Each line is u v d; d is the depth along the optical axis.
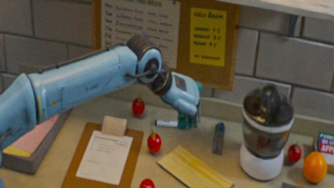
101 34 1.787
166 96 1.194
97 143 1.672
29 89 0.932
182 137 1.734
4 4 1.842
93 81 1.026
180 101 1.212
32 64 1.917
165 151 1.672
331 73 1.678
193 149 1.688
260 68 1.730
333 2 1.422
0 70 1.978
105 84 1.050
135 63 1.082
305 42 1.653
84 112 1.809
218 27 1.680
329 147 1.635
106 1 1.728
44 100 0.951
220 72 1.751
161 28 1.727
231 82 1.759
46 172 1.553
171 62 1.775
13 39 1.901
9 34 1.899
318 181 1.558
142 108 1.775
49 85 0.962
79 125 1.749
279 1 1.391
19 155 1.596
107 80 1.049
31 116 0.939
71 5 1.783
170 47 1.751
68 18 1.808
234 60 1.721
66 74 0.991
